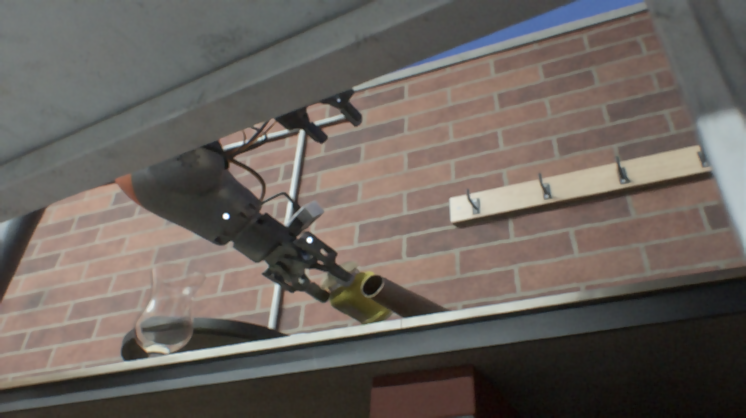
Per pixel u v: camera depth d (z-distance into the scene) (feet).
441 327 2.418
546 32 6.304
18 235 5.188
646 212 4.722
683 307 2.124
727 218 4.457
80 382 2.948
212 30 1.478
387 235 5.523
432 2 1.277
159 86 1.623
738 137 0.769
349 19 1.396
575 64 5.932
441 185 5.641
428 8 1.275
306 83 1.440
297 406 2.861
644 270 4.453
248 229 3.225
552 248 4.834
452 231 5.286
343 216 5.858
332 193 6.098
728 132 0.780
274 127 7.088
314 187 6.245
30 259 7.299
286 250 3.282
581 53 5.990
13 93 1.654
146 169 3.026
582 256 4.699
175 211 3.144
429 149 5.970
